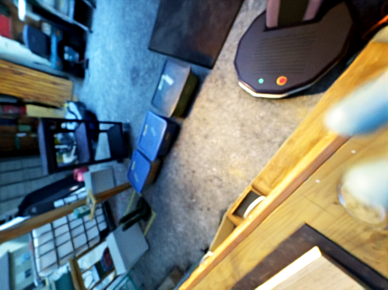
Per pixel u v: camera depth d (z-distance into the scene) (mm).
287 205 270
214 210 1351
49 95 3855
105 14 2496
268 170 839
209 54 1269
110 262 2306
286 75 742
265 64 799
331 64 638
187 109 1476
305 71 693
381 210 162
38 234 2081
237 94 1141
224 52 1186
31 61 3515
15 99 3675
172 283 1559
